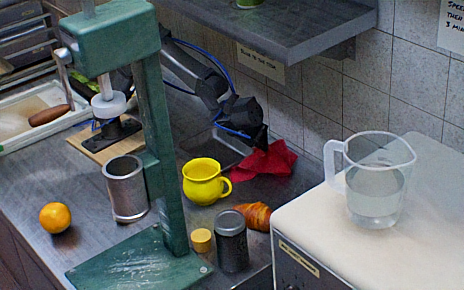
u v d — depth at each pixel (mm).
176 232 1606
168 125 1458
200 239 1655
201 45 2200
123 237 1746
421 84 1503
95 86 2380
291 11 1536
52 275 1670
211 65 2201
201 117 2193
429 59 1456
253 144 1806
